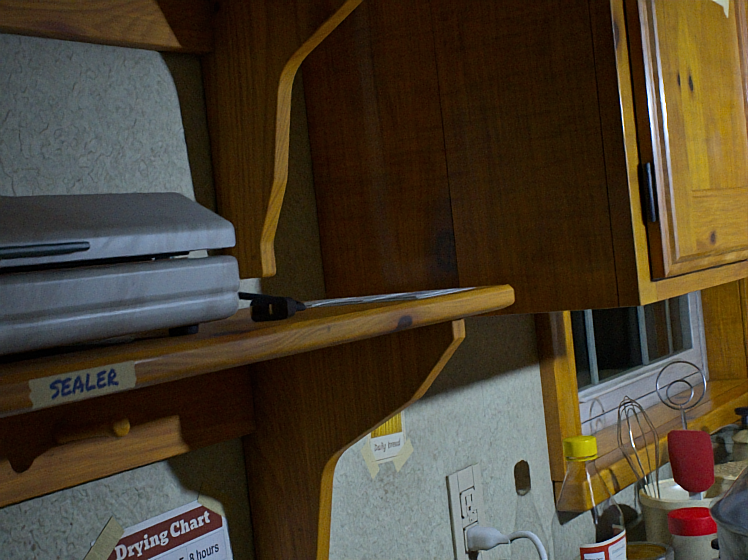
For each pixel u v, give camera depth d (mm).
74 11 861
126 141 922
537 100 984
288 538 989
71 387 545
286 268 1078
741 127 1173
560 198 980
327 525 981
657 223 964
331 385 950
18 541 810
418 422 1245
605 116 952
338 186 1105
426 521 1244
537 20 978
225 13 979
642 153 966
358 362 934
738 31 1183
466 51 1018
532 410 1466
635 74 964
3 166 822
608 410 1853
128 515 896
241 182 985
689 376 2172
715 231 1054
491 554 1354
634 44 962
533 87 985
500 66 1001
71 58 881
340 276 1112
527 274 1003
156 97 953
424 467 1249
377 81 1071
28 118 843
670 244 970
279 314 747
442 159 1040
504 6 994
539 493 1466
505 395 1410
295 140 1103
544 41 976
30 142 843
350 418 943
